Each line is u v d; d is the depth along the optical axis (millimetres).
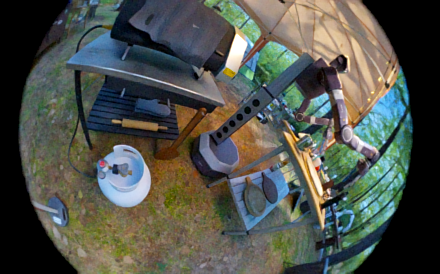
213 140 1143
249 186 976
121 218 496
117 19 163
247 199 859
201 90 574
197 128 1508
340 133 367
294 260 961
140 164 501
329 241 1285
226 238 845
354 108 1080
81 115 358
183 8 249
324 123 756
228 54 463
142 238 496
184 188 953
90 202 396
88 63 210
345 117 354
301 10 941
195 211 877
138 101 804
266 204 995
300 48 1803
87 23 870
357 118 1015
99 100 619
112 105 677
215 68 495
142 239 491
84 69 209
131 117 750
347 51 701
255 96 843
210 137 1152
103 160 379
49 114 294
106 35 328
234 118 981
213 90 664
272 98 775
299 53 1842
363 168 287
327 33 839
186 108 1598
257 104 848
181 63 631
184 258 545
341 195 335
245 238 940
